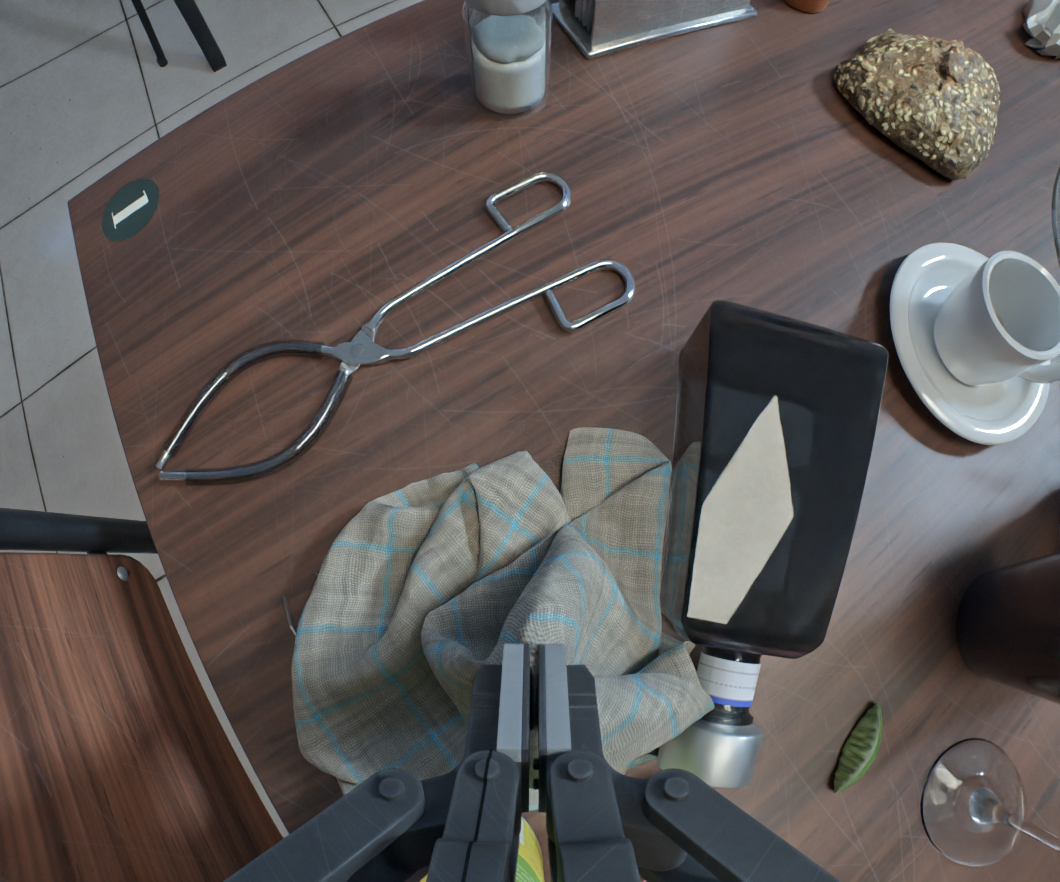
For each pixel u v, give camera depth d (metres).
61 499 1.030
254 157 0.319
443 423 0.277
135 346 0.290
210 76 1.298
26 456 1.054
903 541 0.258
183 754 0.282
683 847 0.093
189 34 1.349
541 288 0.286
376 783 0.105
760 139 0.316
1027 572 0.207
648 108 0.322
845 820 0.226
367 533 0.250
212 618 0.255
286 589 0.259
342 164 0.315
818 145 0.316
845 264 0.295
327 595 0.241
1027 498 0.261
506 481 0.244
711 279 0.293
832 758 0.234
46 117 1.298
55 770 0.207
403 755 0.219
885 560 0.257
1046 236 0.302
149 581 0.341
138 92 1.300
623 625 0.223
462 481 0.246
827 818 0.227
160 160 0.323
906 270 0.279
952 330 0.256
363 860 0.091
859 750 0.225
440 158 0.314
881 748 0.234
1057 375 0.244
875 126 0.311
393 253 0.299
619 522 0.256
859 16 0.349
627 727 0.172
